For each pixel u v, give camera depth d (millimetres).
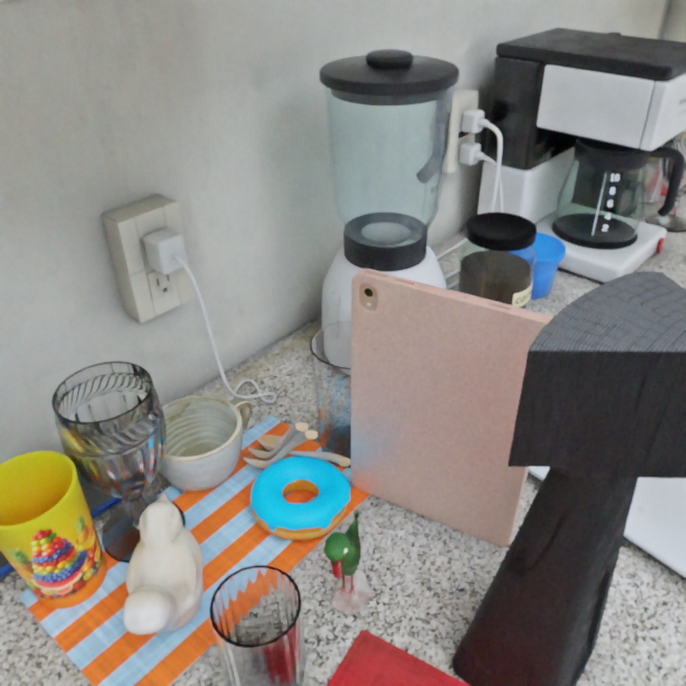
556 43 951
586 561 404
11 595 576
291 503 616
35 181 569
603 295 359
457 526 626
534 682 457
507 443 541
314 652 529
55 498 573
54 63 543
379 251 739
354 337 564
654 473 363
